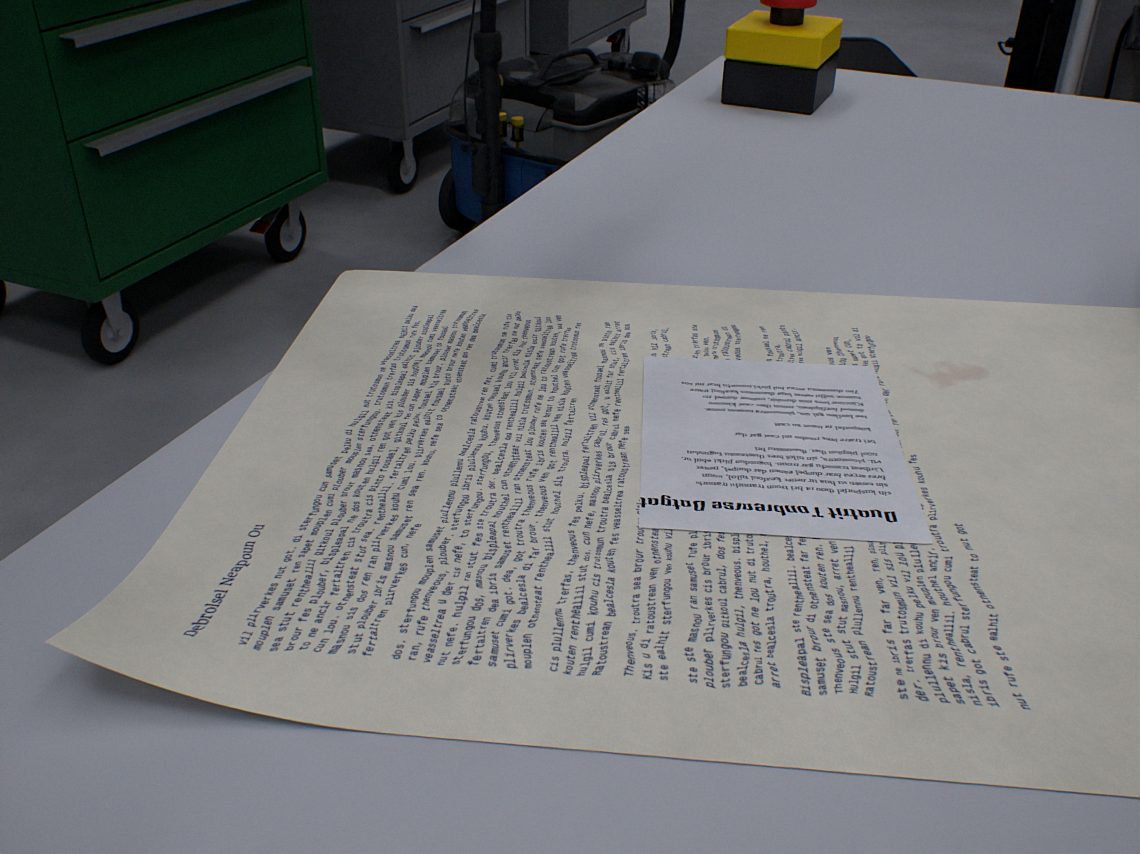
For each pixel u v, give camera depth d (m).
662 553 0.347
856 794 0.269
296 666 0.303
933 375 0.448
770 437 0.406
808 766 0.275
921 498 0.374
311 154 2.297
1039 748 0.281
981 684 0.300
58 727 0.285
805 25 0.770
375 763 0.275
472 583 0.334
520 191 2.272
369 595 0.329
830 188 0.641
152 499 0.371
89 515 0.363
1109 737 0.284
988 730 0.286
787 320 0.490
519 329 0.480
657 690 0.297
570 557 0.345
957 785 0.271
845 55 1.898
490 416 0.418
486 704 0.292
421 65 2.609
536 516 0.364
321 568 0.340
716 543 0.352
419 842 0.256
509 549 0.348
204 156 2.006
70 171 1.734
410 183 2.766
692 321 0.489
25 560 0.343
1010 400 0.431
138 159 1.861
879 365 0.455
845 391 0.435
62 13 1.657
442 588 0.332
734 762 0.276
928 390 0.438
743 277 0.531
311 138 2.284
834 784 0.271
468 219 2.522
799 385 0.439
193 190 2.000
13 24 1.614
